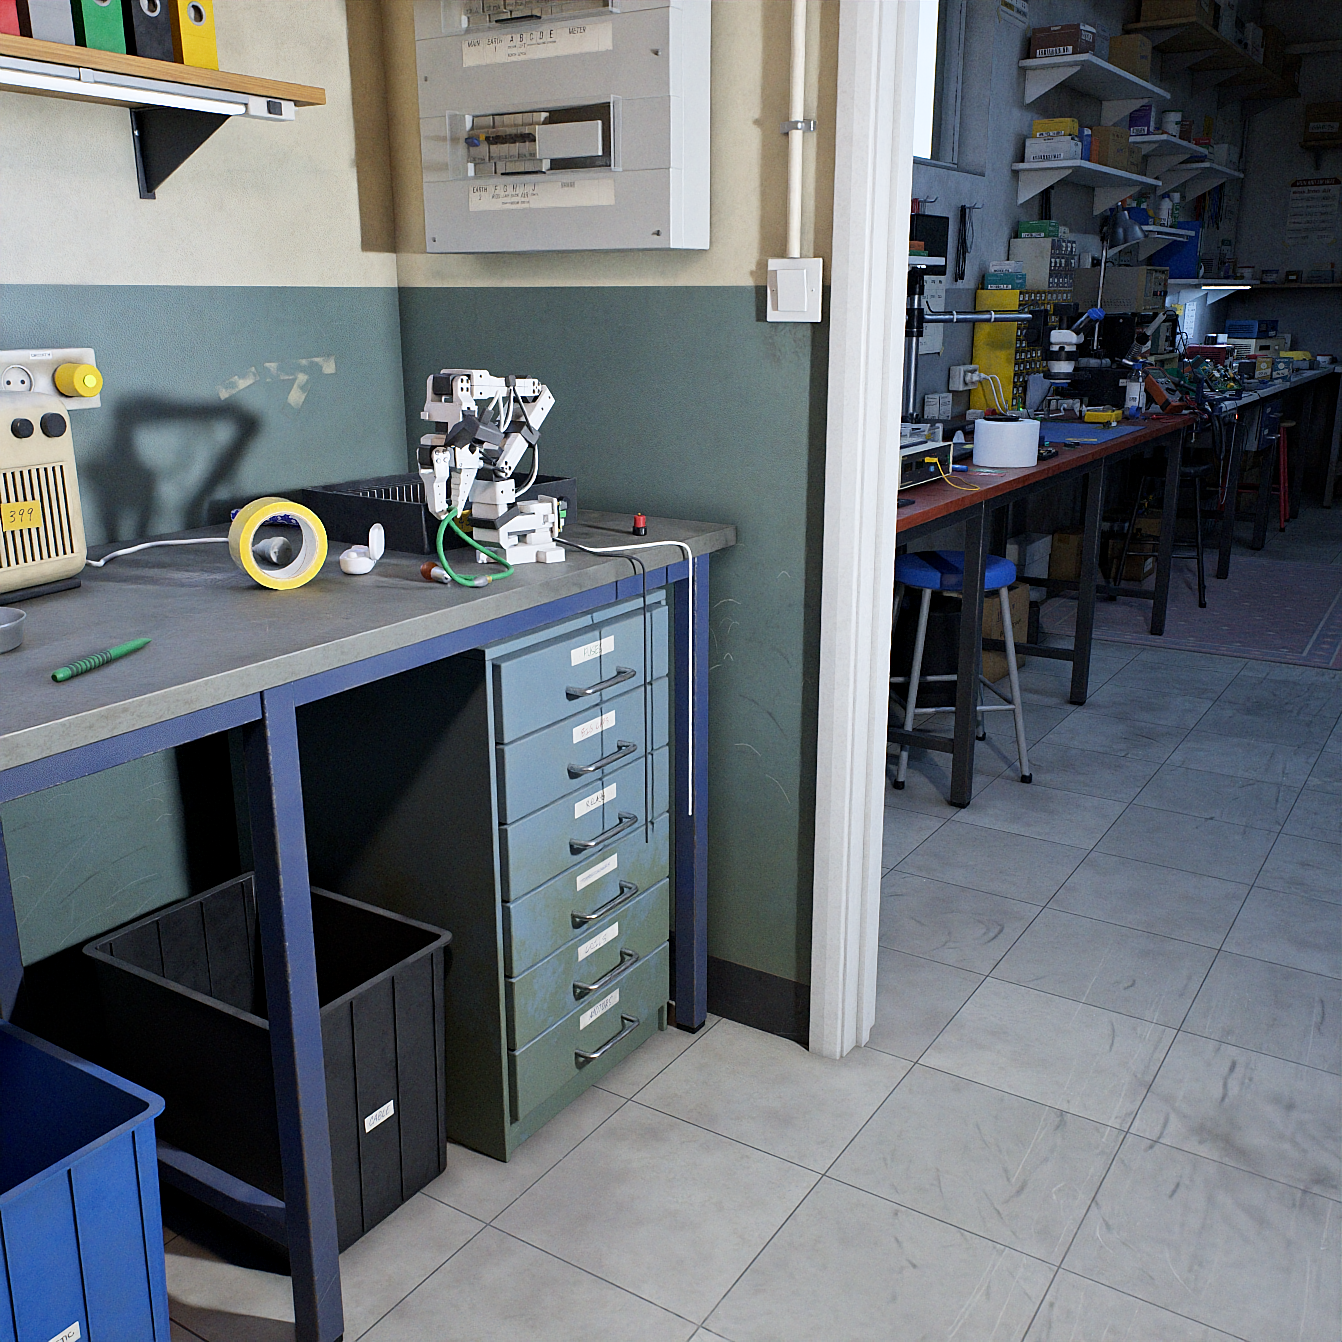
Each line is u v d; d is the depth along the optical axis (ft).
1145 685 13.573
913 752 11.610
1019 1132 6.370
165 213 6.149
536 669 5.715
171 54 5.148
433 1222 5.765
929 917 8.547
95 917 6.377
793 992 7.065
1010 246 15.515
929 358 14.040
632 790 6.515
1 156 5.482
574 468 7.057
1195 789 10.740
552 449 7.108
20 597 4.954
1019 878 9.115
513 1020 5.967
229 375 6.572
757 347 6.303
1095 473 12.315
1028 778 10.859
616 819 6.430
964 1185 5.995
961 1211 5.827
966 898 8.815
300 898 4.578
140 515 6.263
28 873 6.047
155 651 4.273
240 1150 5.460
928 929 8.387
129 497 6.200
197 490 6.510
